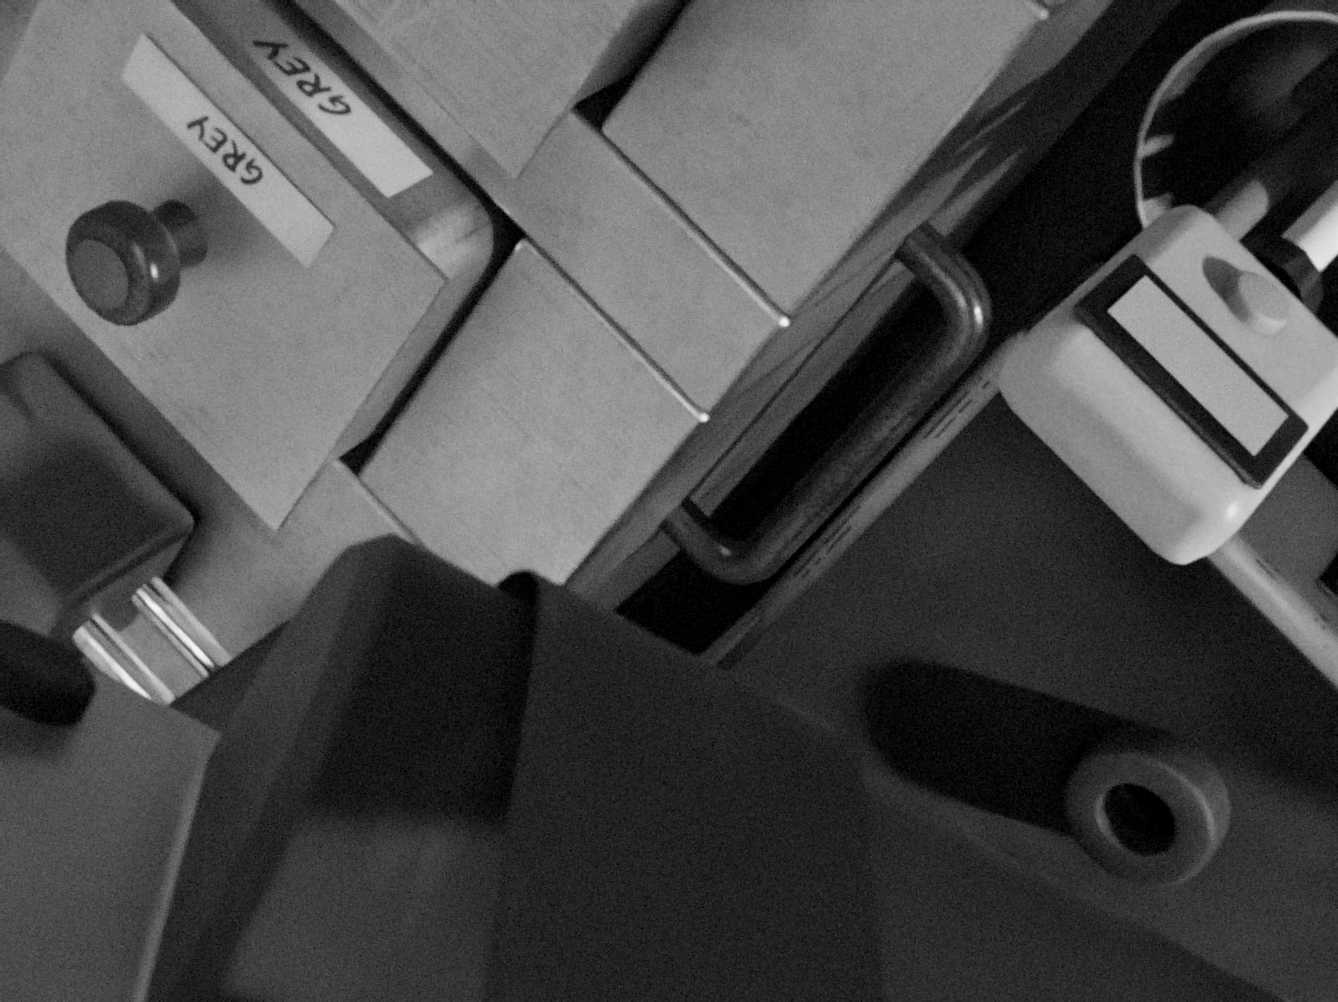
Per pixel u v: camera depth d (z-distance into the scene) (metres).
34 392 0.567
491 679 0.083
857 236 0.448
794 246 0.456
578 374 0.497
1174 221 0.390
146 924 0.087
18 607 0.543
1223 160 0.497
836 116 0.439
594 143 0.470
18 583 0.539
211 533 0.578
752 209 0.458
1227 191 0.457
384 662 0.081
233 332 0.506
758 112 0.448
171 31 0.479
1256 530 0.572
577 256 0.484
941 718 0.631
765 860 0.080
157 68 0.485
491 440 0.518
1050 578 0.594
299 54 0.490
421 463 0.532
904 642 0.626
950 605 0.614
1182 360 0.361
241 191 0.487
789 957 0.075
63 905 0.084
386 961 0.075
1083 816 0.604
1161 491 0.354
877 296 0.549
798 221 0.453
